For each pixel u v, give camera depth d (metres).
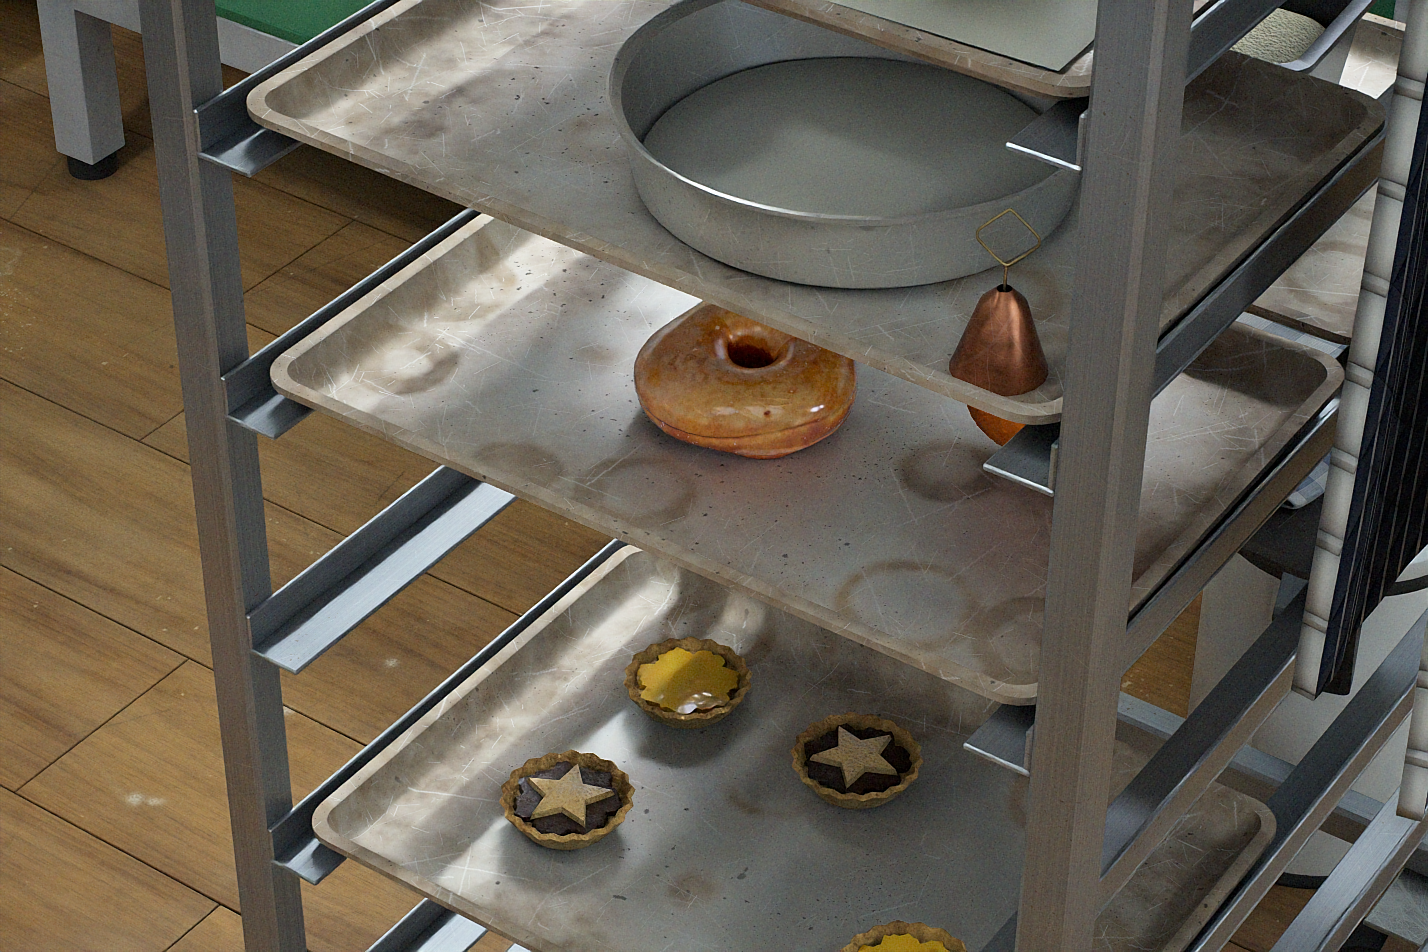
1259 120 1.358
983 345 1.187
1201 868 1.573
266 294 2.729
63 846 2.173
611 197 1.305
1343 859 1.777
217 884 2.144
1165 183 1.065
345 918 2.118
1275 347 1.433
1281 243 1.254
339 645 2.348
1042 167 1.313
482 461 1.386
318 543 2.447
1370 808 1.974
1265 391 1.432
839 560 1.330
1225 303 1.225
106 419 2.578
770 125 1.340
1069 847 1.231
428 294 1.482
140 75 3.035
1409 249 1.201
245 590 1.479
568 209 1.297
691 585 1.740
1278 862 1.563
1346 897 1.753
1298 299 1.493
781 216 1.219
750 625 1.720
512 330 1.468
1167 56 1.028
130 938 2.102
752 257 1.247
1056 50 1.125
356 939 2.102
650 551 1.313
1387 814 1.807
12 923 2.113
